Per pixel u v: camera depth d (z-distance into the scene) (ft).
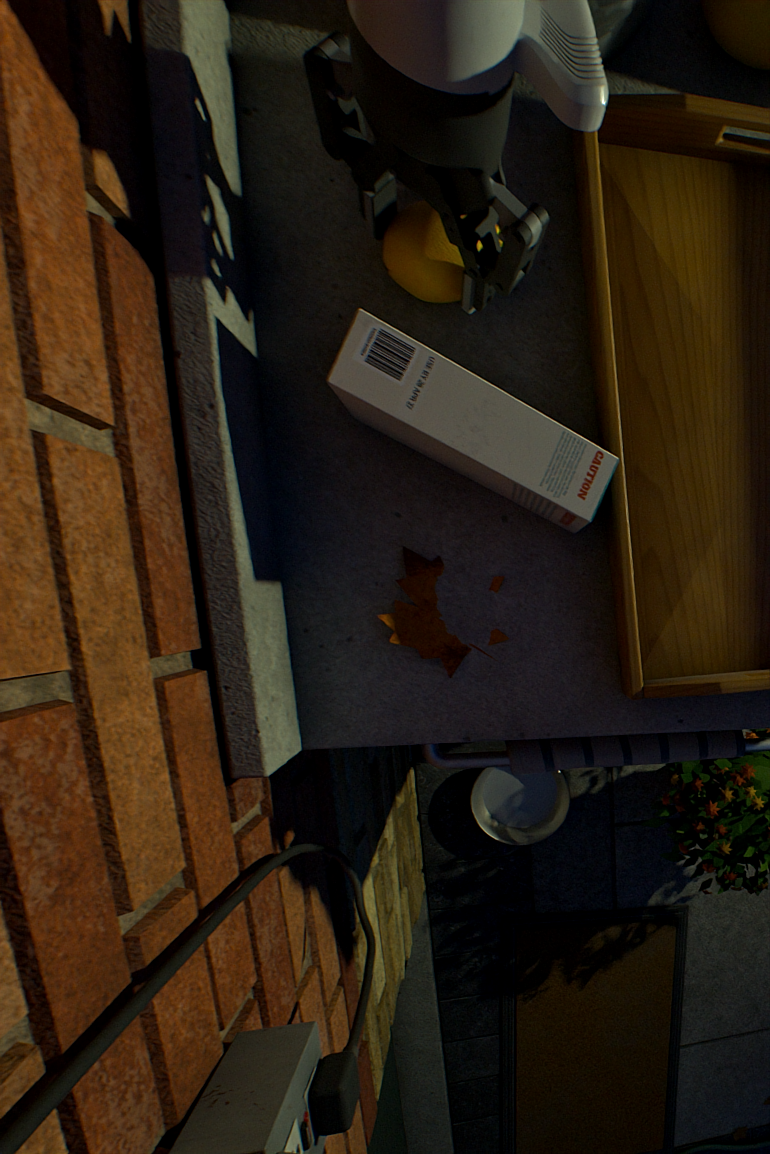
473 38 0.979
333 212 1.529
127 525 1.113
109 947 0.987
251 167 1.460
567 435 1.520
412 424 1.412
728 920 5.688
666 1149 5.921
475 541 1.777
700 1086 5.933
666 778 5.247
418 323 1.633
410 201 1.575
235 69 1.414
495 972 5.094
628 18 1.507
